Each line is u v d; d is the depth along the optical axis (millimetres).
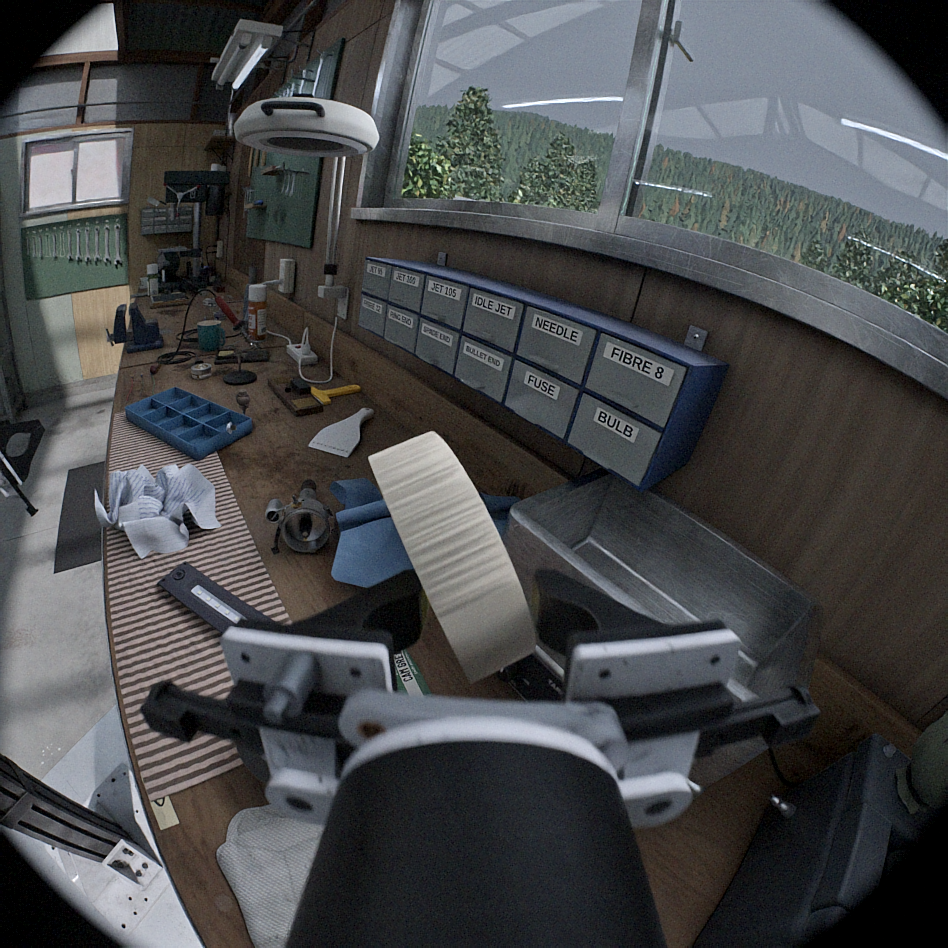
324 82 916
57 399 2293
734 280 353
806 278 322
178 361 1041
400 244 816
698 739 74
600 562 469
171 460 638
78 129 1420
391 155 856
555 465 630
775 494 386
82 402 2332
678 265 397
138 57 1374
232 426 673
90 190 1764
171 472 526
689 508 476
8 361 1853
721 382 403
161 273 2151
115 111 1566
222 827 225
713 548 378
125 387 849
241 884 186
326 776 66
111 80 1389
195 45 1619
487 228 598
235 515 562
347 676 84
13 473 316
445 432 803
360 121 364
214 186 1847
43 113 1179
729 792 307
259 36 789
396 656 417
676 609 416
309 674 78
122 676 306
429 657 435
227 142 1956
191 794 239
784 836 209
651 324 462
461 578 129
